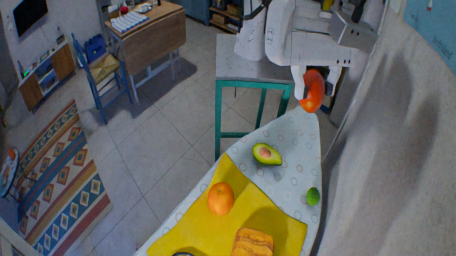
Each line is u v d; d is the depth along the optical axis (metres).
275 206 0.470
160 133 1.727
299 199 0.484
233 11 2.874
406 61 0.248
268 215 0.455
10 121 1.509
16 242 0.250
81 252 0.925
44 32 1.659
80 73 2.356
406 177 0.161
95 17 2.502
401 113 0.236
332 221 0.439
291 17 0.196
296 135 0.632
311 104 0.268
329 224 0.452
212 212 0.454
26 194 0.977
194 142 1.693
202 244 0.401
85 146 1.523
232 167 0.540
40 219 0.915
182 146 1.656
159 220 1.227
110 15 1.614
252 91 2.206
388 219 0.172
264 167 0.547
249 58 0.850
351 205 0.353
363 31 0.158
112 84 2.172
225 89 2.194
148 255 0.366
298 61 0.225
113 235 1.086
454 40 0.061
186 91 2.132
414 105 0.185
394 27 0.368
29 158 1.245
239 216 0.451
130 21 1.542
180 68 2.425
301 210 0.463
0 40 1.240
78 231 1.012
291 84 0.795
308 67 2.523
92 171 1.371
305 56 0.225
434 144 0.105
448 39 0.077
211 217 0.445
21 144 1.322
